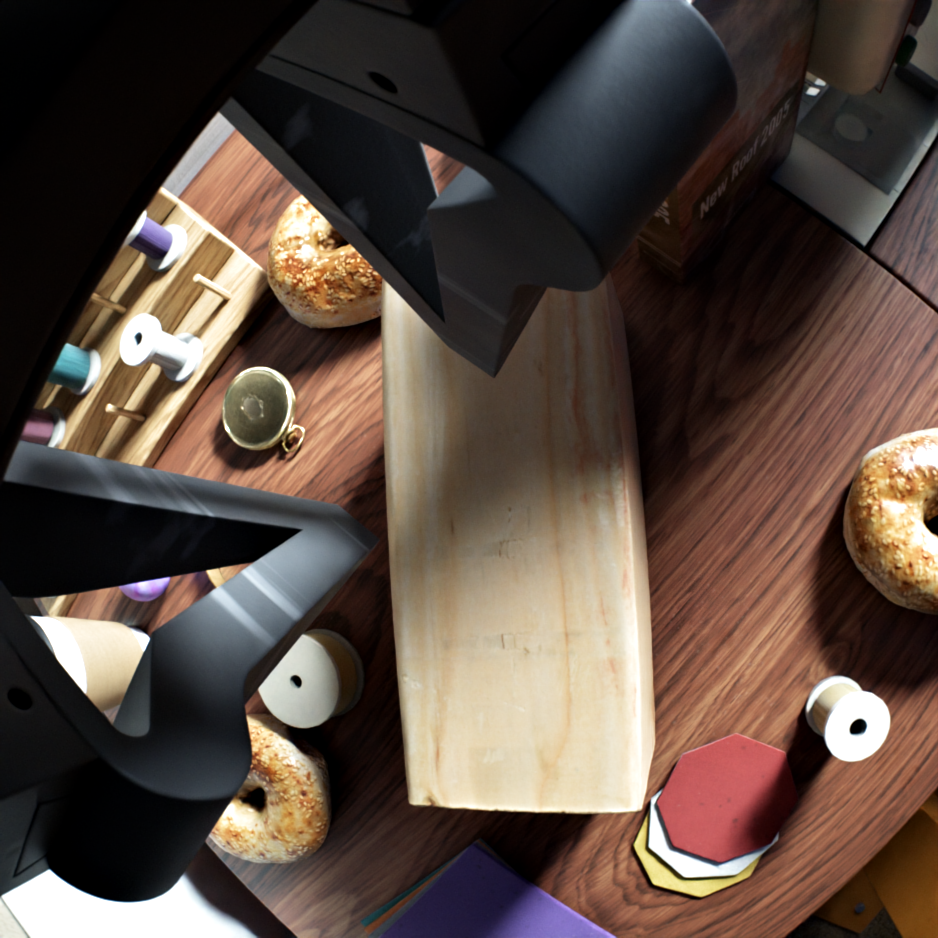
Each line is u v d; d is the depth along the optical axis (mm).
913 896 419
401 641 231
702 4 128
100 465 74
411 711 227
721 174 233
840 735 227
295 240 327
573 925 270
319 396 350
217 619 66
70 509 66
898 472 244
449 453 233
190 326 366
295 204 330
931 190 276
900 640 262
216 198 391
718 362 299
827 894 251
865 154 286
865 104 288
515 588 222
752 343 296
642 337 310
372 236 77
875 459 254
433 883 293
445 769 221
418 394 239
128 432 371
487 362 102
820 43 201
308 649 303
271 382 345
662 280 310
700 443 298
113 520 72
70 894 281
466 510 229
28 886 260
